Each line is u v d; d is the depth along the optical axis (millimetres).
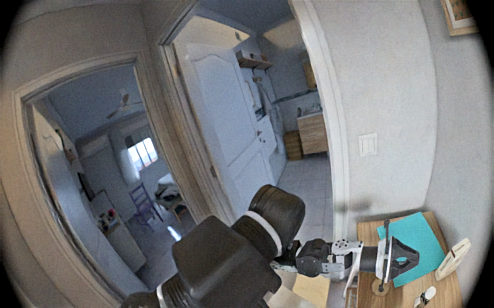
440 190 212
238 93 1538
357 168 513
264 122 2117
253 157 1647
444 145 191
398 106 331
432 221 221
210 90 1185
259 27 2415
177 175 1042
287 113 3109
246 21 2049
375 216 521
